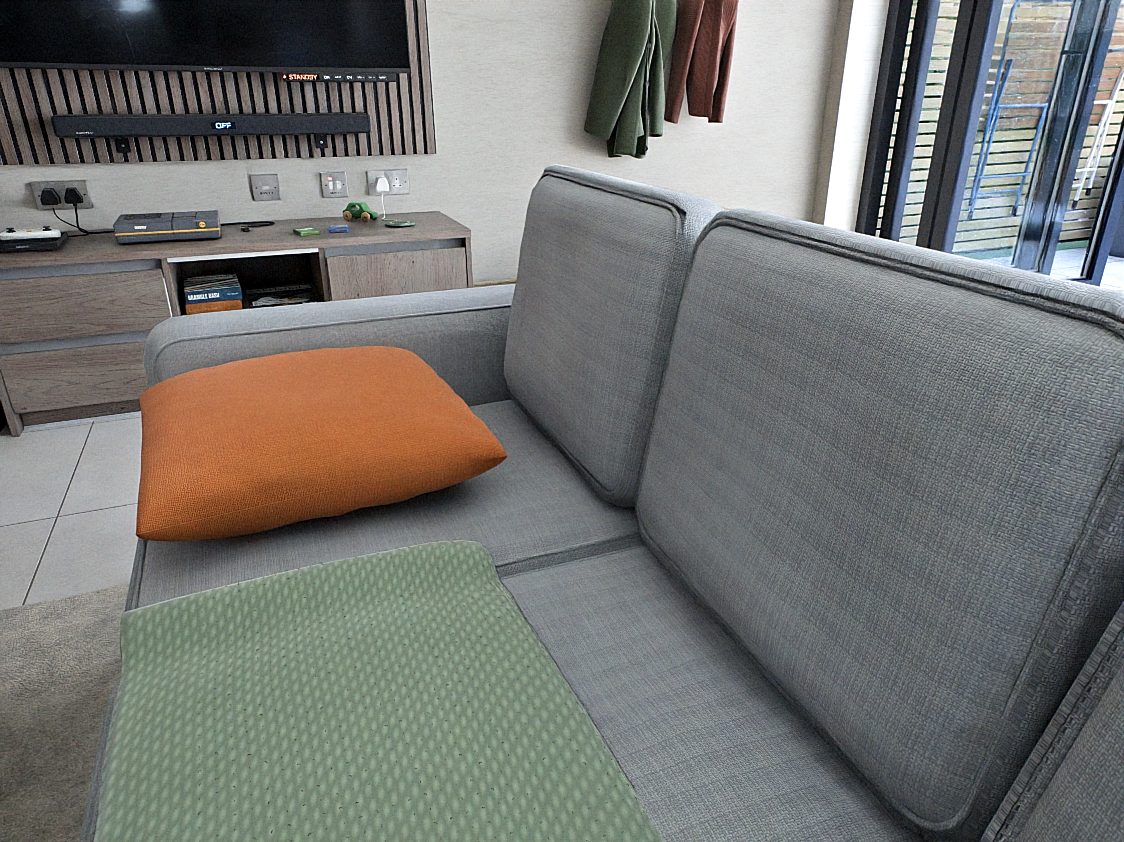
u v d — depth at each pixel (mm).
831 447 617
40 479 2072
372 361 1100
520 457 1170
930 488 525
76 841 1084
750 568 691
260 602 799
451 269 2613
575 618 823
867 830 584
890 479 554
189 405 978
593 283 998
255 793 598
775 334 687
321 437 917
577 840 554
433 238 2544
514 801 586
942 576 521
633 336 931
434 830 565
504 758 622
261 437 904
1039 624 491
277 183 2720
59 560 1721
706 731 666
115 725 676
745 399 727
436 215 2860
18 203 2480
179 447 900
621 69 2868
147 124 2416
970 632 511
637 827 569
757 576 682
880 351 572
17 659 1422
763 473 696
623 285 936
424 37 2707
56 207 2513
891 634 561
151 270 2287
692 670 746
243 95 2570
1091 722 436
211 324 1242
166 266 2315
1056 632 480
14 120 2380
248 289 2768
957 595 513
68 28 2287
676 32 3012
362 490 930
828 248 666
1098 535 460
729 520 731
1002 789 513
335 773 612
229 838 564
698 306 796
